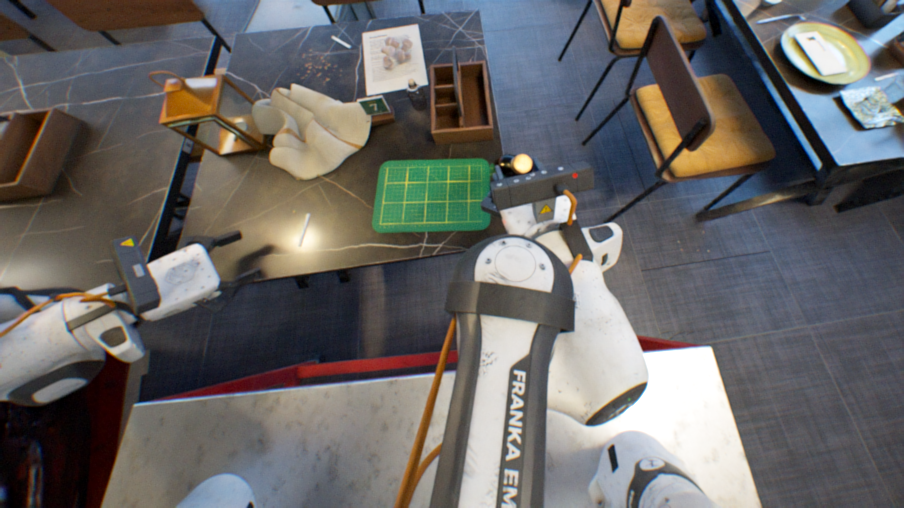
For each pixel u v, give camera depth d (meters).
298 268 0.695
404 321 1.319
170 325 1.315
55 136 0.791
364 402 0.627
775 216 1.499
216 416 0.618
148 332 1.304
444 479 0.172
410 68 0.923
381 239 0.720
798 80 0.903
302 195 0.764
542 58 1.899
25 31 1.061
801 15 1.005
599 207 1.519
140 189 0.771
